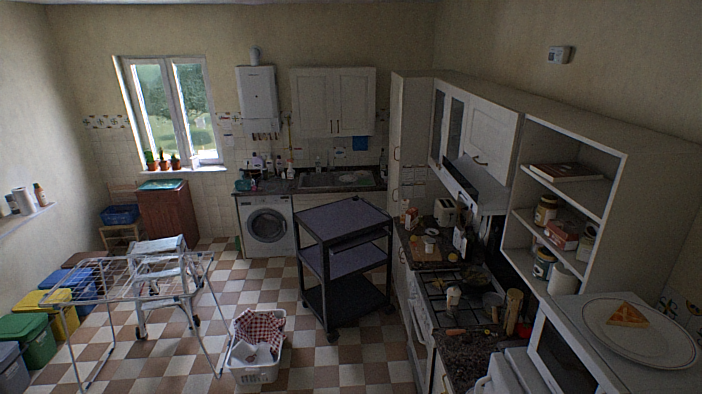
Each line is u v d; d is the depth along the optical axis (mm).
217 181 4462
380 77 4082
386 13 3813
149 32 3733
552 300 1124
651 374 874
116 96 3970
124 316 3466
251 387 2757
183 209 4272
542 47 1957
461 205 3290
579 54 1671
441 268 2666
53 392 2739
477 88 2283
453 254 2700
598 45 1552
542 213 1569
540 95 1993
